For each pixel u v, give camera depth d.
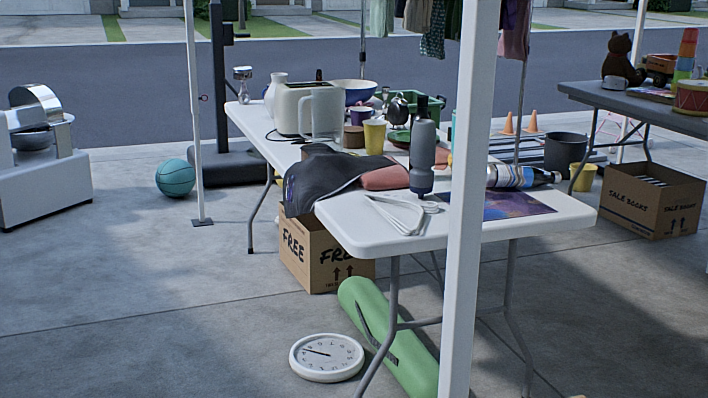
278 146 2.591
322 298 3.027
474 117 0.910
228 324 2.807
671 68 3.722
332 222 1.882
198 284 3.138
